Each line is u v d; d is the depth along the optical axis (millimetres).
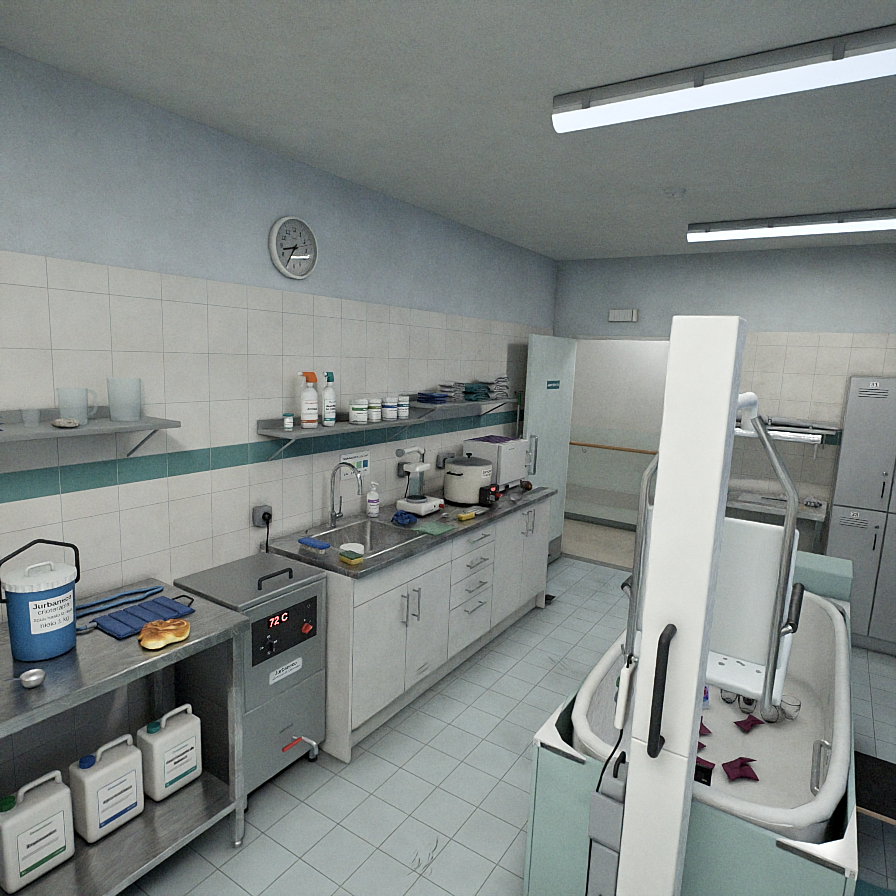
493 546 3642
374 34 1650
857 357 4202
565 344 5112
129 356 2233
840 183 2797
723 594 1522
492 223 3944
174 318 2363
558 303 5376
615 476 6610
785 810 1448
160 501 2407
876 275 4103
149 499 2367
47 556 2078
